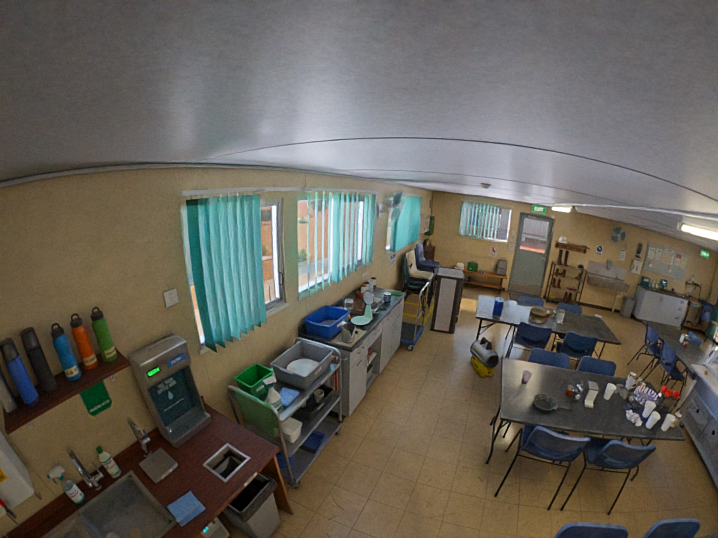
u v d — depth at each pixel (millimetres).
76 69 140
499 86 322
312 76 344
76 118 266
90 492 705
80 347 739
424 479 2029
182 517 794
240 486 1057
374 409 2867
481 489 1891
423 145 901
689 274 4515
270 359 2191
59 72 125
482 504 1749
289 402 1708
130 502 867
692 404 1836
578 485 1737
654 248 4889
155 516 870
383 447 2372
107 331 850
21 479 334
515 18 156
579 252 5856
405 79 351
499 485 1907
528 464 2079
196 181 1287
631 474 1655
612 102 249
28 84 102
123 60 174
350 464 2165
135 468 958
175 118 453
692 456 1503
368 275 3868
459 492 1883
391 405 2938
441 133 691
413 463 2197
